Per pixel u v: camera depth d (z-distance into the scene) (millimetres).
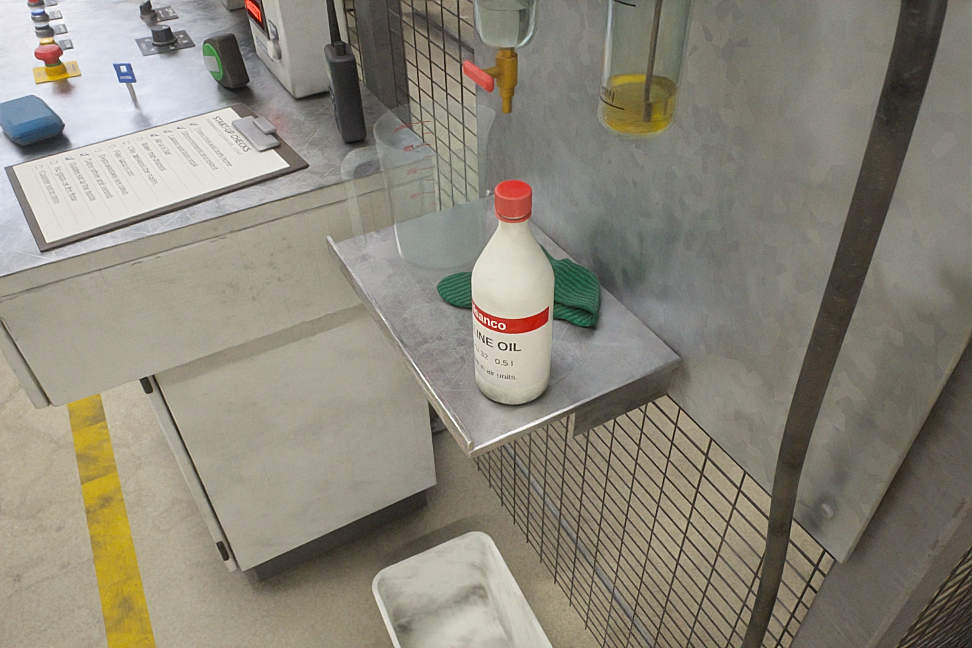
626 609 1142
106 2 1444
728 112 547
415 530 1612
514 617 1326
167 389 1114
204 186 911
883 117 343
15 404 1918
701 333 665
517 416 653
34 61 1228
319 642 1431
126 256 848
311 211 931
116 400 1921
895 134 344
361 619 1464
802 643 713
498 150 901
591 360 704
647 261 702
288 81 1092
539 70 757
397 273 812
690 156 599
